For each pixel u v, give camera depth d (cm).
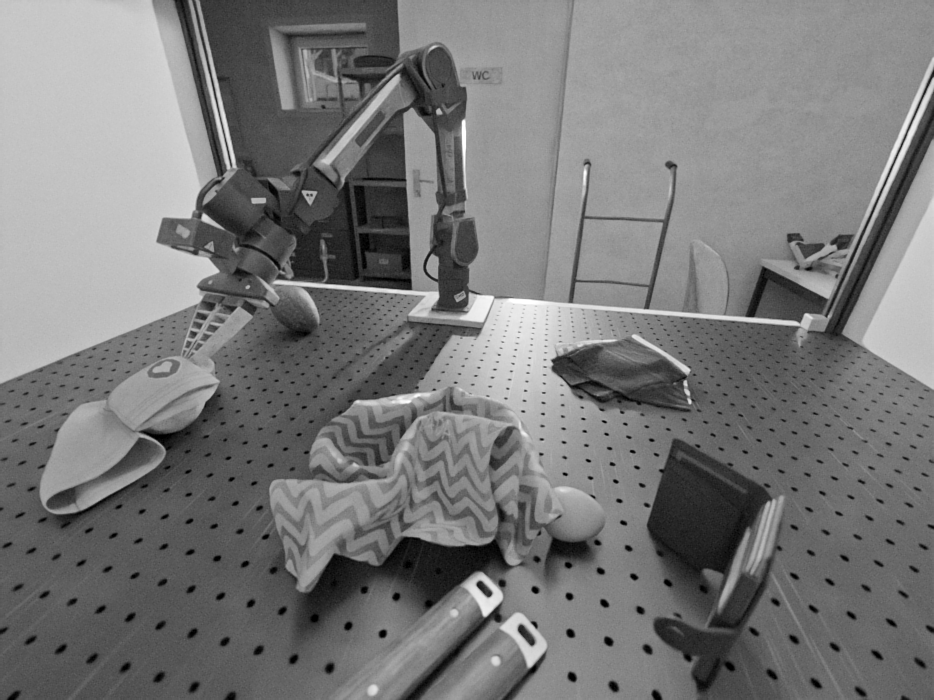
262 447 42.5
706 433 46.2
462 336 70.2
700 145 170.1
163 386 41.3
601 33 159.8
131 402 39.8
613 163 179.1
